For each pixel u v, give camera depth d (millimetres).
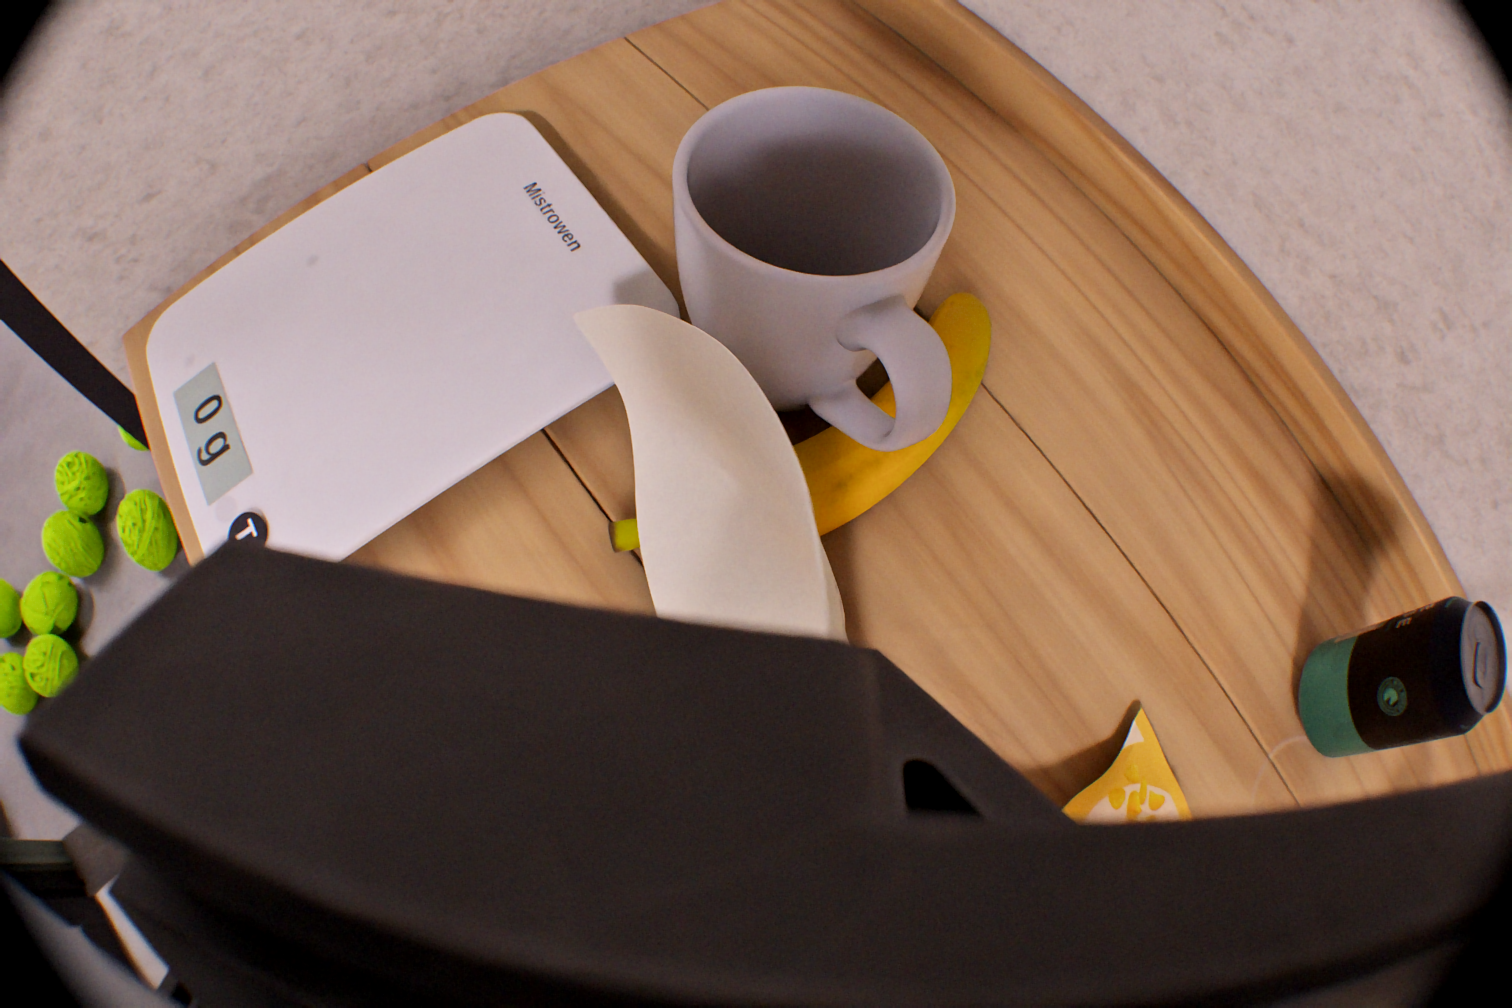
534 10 351
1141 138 332
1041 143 367
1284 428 332
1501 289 195
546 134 336
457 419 262
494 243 289
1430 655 196
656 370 227
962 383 279
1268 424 331
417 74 335
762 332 222
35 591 852
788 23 388
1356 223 252
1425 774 273
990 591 282
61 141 196
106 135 216
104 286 274
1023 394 315
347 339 267
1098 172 348
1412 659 206
